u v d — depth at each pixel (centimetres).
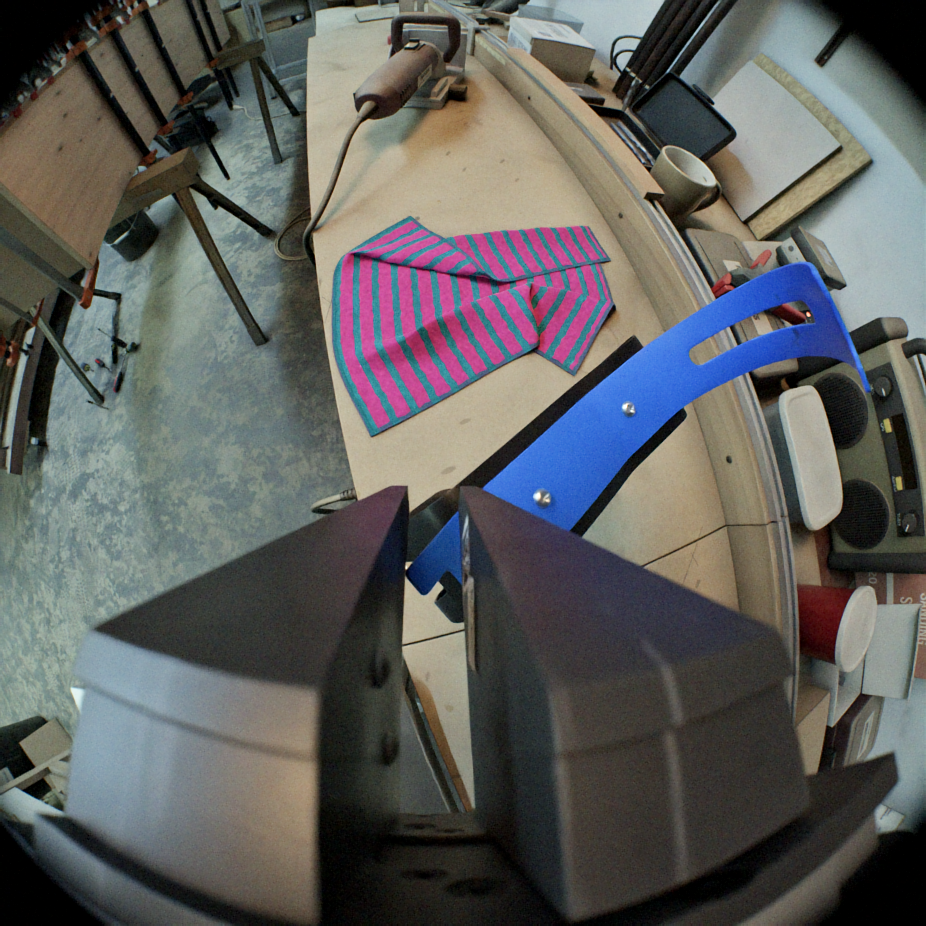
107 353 115.6
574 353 33.1
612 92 44.7
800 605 27.2
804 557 32.3
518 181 36.7
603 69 47.3
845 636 19.4
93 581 100.2
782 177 29.4
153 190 58.5
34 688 80.7
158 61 40.1
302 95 150.7
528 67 32.9
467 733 27.3
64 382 111.3
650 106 36.6
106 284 120.7
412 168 36.0
